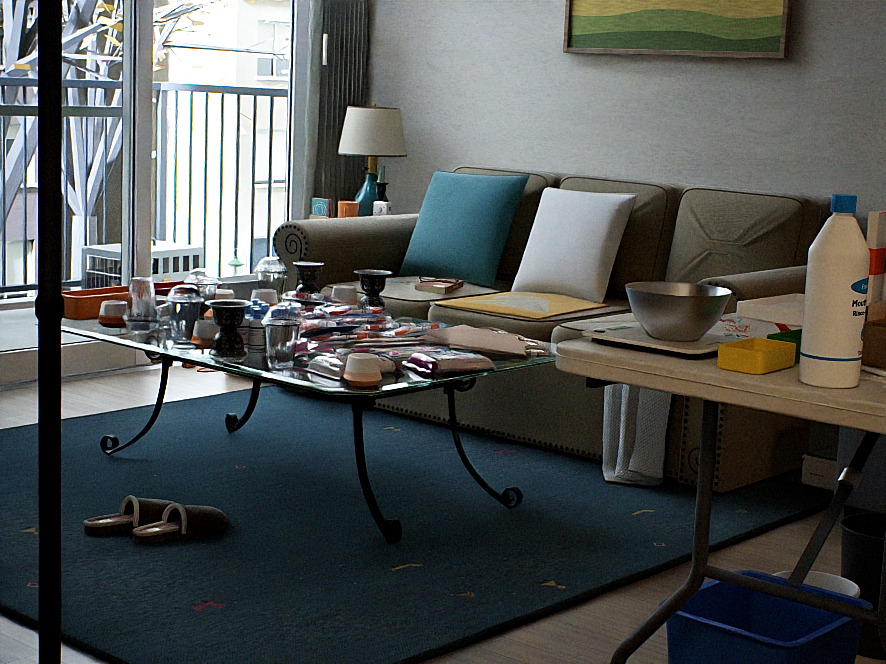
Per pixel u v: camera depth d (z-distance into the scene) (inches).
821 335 84.89
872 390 85.21
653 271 204.80
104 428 192.09
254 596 133.34
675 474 176.74
